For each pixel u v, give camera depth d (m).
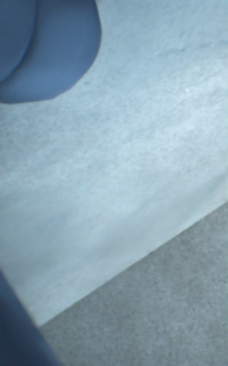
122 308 2.170
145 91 1.441
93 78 1.315
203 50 1.429
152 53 1.347
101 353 2.161
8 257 1.719
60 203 1.636
